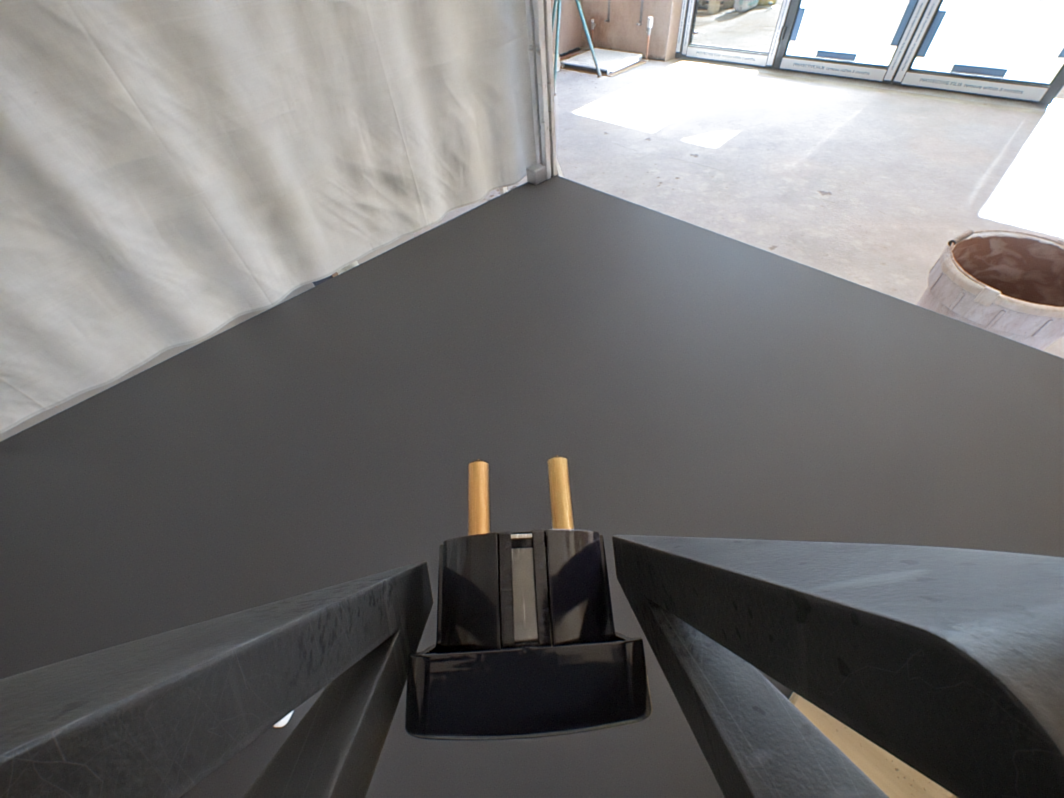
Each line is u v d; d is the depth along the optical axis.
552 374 0.517
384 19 0.572
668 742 0.290
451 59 0.657
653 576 0.072
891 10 3.030
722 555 0.055
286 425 0.501
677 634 0.070
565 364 0.526
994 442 0.411
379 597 0.072
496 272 0.667
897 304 0.544
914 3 2.936
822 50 3.414
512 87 0.753
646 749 0.288
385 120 0.637
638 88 3.698
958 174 2.308
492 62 0.705
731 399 0.470
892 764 0.264
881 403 0.450
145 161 0.491
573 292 0.618
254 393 0.540
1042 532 0.355
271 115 0.546
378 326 0.606
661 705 0.303
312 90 0.566
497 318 0.595
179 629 0.052
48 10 0.395
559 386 0.504
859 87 3.264
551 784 0.281
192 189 0.527
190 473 0.469
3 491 0.475
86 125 0.452
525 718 0.066
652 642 0.077
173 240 0.550
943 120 2.760
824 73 3.467
